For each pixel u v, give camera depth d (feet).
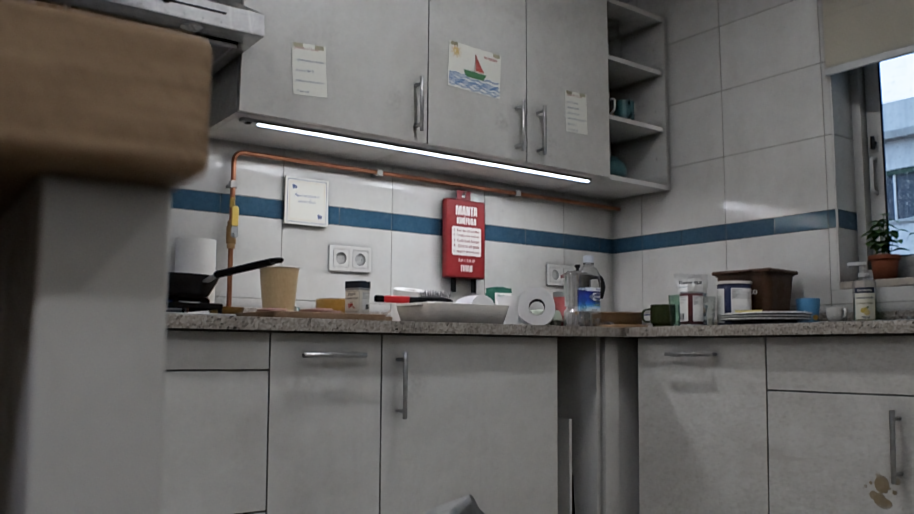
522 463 7.575
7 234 0.865
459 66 8.528
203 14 6.387
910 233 8.149
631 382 8.615
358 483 6.559
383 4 8.031
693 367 7.746
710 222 9.970
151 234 0.762
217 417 5.923
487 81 8.737
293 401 6.284
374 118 7.873
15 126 0.640
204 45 0.739
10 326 0.804
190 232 7.822
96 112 0.678
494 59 8.819
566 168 9.339
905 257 8.550
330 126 7.587
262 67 7.223
